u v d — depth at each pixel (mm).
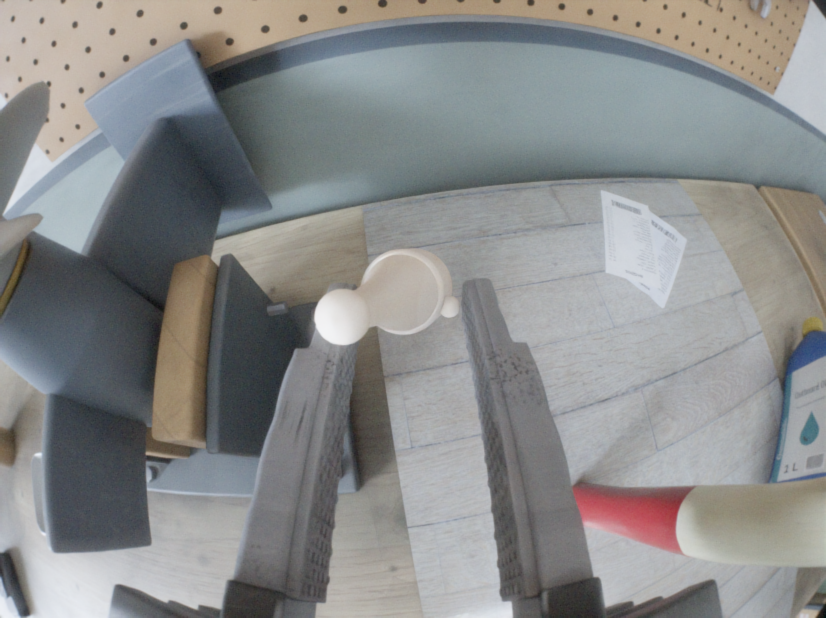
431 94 235
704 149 286
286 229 317
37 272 66
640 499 107
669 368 218
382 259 136
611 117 259
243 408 140
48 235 240
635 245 273
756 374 199
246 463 208
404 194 338
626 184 312
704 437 187
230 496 198
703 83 198
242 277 164
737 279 246
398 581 176
